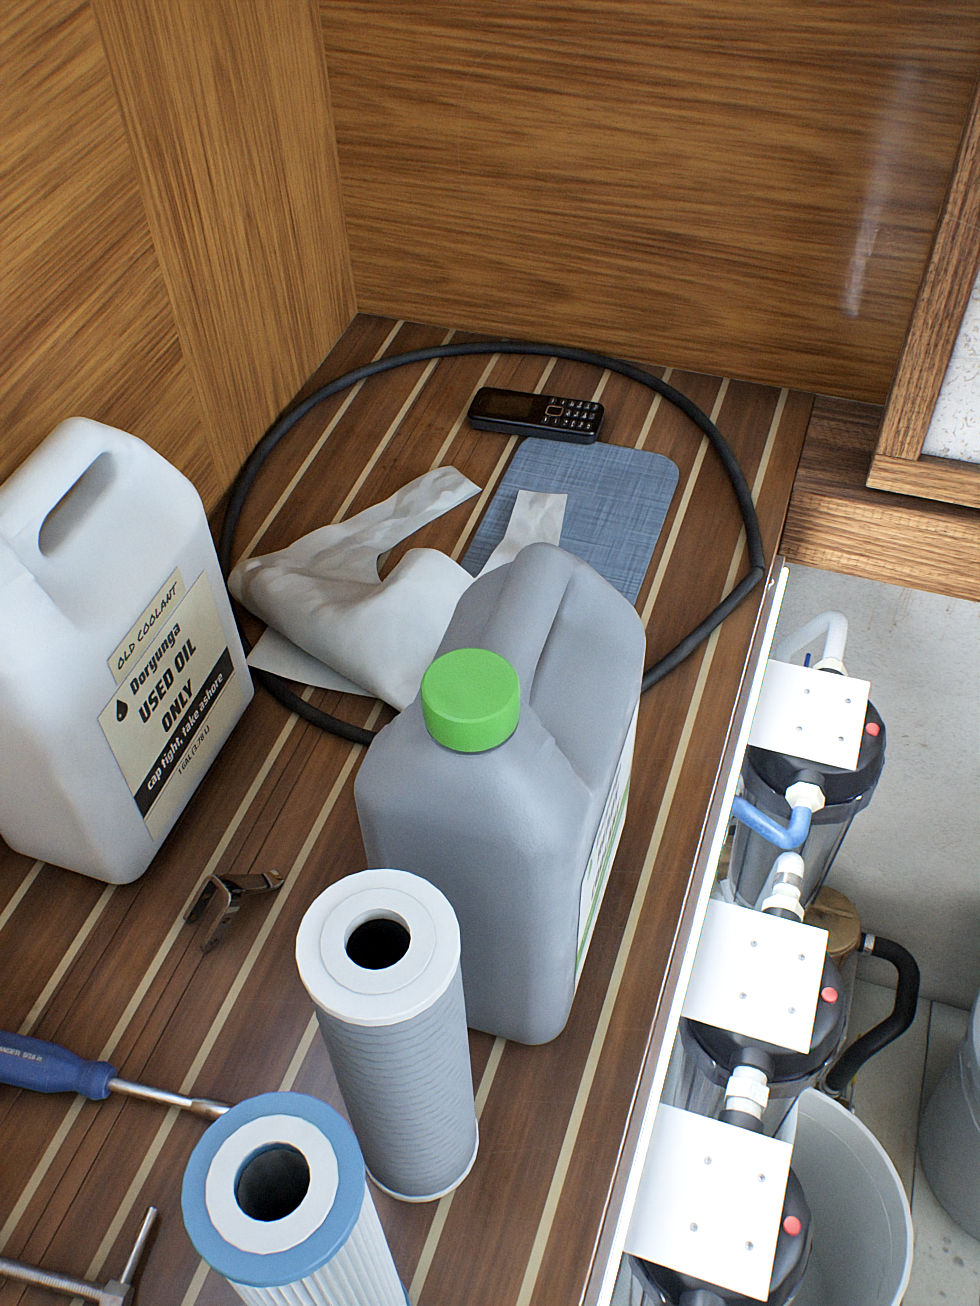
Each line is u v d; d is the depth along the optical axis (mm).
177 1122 683
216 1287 626
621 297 1104
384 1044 485
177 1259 635
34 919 770
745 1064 847
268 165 972
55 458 657
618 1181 697
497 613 575
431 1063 517
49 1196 658
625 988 730
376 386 1134
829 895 1627
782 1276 754
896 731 1420
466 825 532
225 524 996
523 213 1073
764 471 1041
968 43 856
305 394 1128
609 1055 703
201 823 815
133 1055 709
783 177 971
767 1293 740
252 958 749
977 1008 1450
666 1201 776
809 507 1036
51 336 758
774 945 893
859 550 1053
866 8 861
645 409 1102
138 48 775
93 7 724
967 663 1302
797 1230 764
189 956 751
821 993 871
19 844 776
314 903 497
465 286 1151
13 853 803
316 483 1044
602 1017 718
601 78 960
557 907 573
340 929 487
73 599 661
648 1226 766
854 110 915
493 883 561
